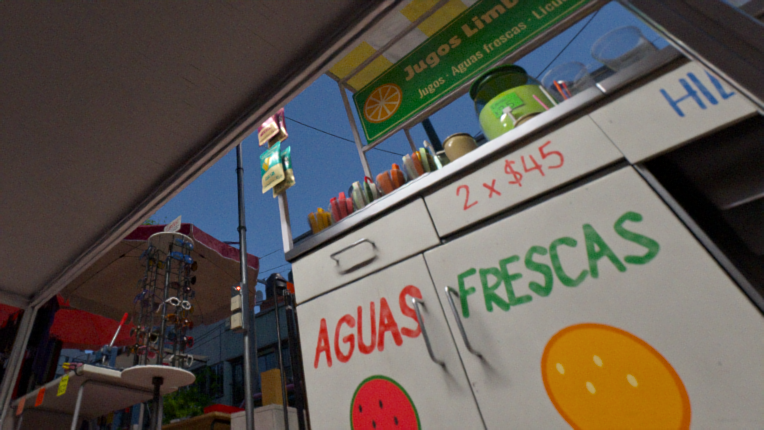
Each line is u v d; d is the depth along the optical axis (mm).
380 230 1172
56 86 783
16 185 1010
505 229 913
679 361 636
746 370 584
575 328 749
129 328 6525
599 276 753
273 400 2529
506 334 829
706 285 647
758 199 822
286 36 692
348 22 656
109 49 720
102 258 4675
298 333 2616
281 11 659
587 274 768
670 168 1023
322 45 688
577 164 857
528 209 894
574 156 868
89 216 1099
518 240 883
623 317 706
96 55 730
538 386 756
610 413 670
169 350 6208
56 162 943
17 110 830
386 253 1126
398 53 2550
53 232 1163
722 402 588
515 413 766
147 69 748
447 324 927
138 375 2105
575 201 831
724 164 874
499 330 842
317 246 1337
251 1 648
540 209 875
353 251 1216
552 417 724
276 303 2691
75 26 689
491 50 1876
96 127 858
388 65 2616
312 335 1206
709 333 624
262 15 665
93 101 807
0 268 1331
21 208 1081
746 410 570
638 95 824
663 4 324
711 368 609
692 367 623
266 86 769
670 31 313
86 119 843
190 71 749
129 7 662
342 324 1141
